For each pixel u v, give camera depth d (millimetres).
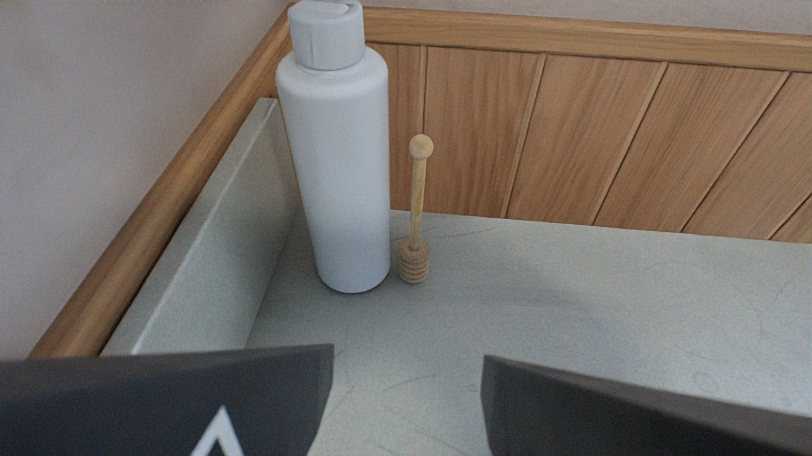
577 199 473
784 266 306
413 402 236
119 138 178
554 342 262
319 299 279
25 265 140
